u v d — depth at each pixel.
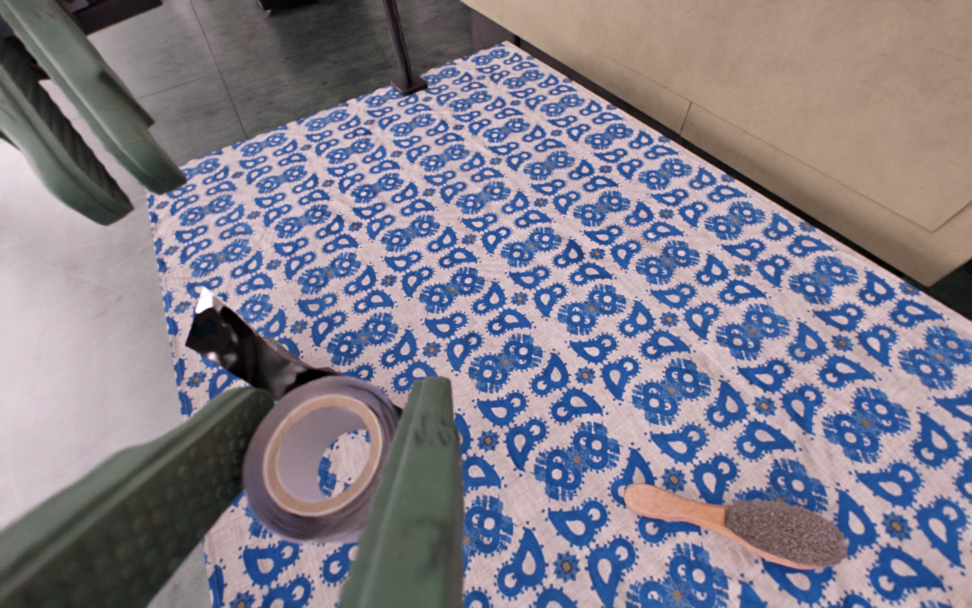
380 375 0.457
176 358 0.493
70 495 0.071
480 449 0.402
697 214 0.560
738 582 0.326
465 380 0.446
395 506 0.065
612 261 0.525
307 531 0.098
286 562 0.359
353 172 0.678
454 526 0.063
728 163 0.717
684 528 0.350
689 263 0.513
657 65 0.743
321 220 0.616
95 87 0.128
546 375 0.441
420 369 0.458
